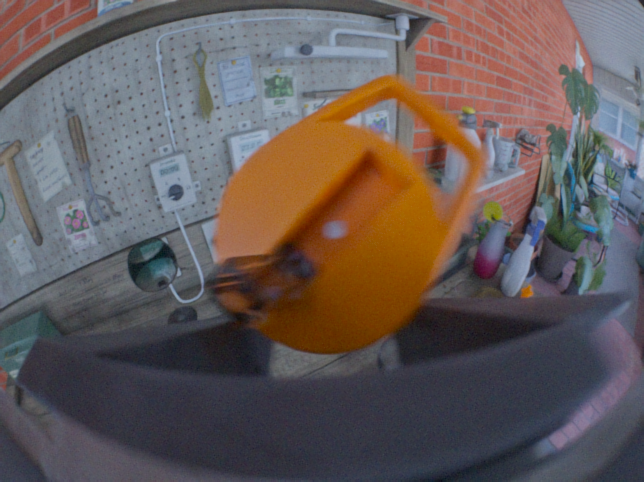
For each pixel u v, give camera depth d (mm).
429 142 868
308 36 469
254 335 85
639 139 1693
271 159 70
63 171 349
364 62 600
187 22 339
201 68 395
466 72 776
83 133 333
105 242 476
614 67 1334
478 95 870
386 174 71
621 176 2473
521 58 892
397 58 590
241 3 336
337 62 535
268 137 524
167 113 421
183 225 566
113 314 552
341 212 79
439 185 581
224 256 76
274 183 70
